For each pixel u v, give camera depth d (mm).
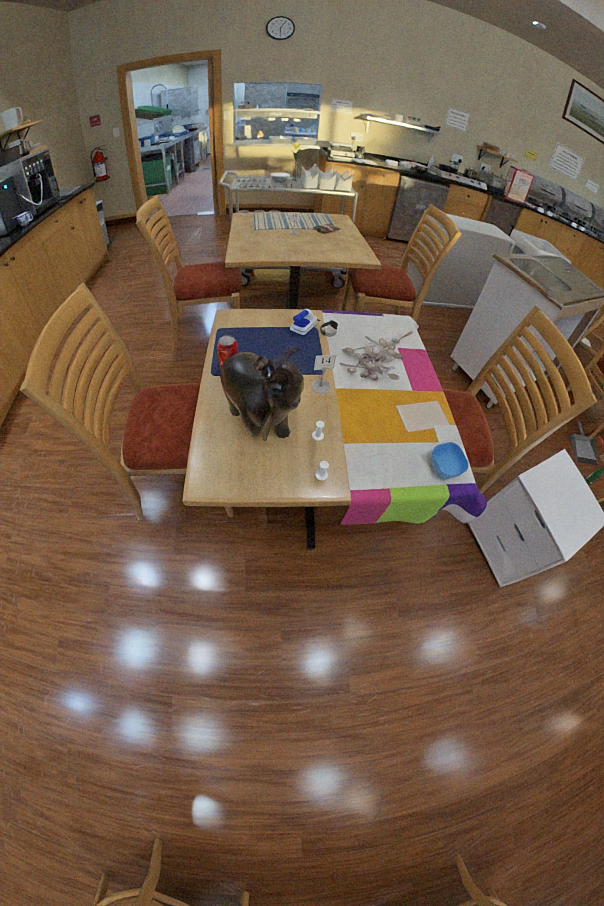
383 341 1165
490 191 2848
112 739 862
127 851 518
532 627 1189
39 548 1309
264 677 1102
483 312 1714
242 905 363
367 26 1722
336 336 1170
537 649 1119
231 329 1161
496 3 901
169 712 977
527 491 1090
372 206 3127
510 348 1186
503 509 1239
